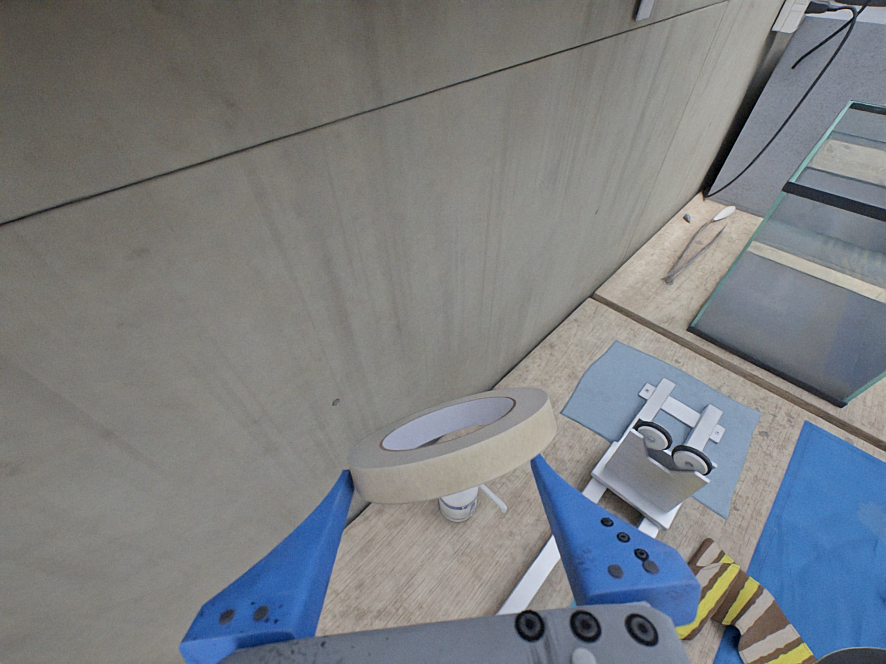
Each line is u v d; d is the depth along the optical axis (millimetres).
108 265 160
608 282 779
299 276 233
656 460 444
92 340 170
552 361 640
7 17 111
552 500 154
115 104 137
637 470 444
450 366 460
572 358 645
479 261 381
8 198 130
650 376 619
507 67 271
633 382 611
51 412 173
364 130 214
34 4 113
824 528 465
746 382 612
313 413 313
